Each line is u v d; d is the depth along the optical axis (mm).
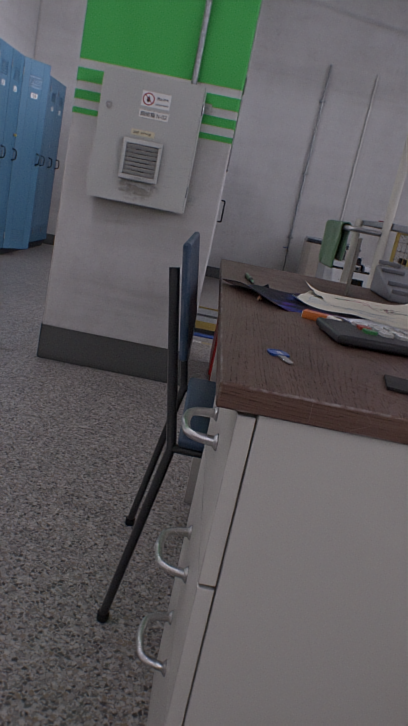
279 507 565
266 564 580
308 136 7044
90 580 1423
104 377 2898
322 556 575
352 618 591
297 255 7387
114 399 2633
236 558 580
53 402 2460
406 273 1596
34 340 3273
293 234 7327
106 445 2162
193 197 2777
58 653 1189
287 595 587
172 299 1117
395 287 1495
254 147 7100
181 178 2608
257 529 571
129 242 2846
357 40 6772
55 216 7400
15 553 1465
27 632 1226
